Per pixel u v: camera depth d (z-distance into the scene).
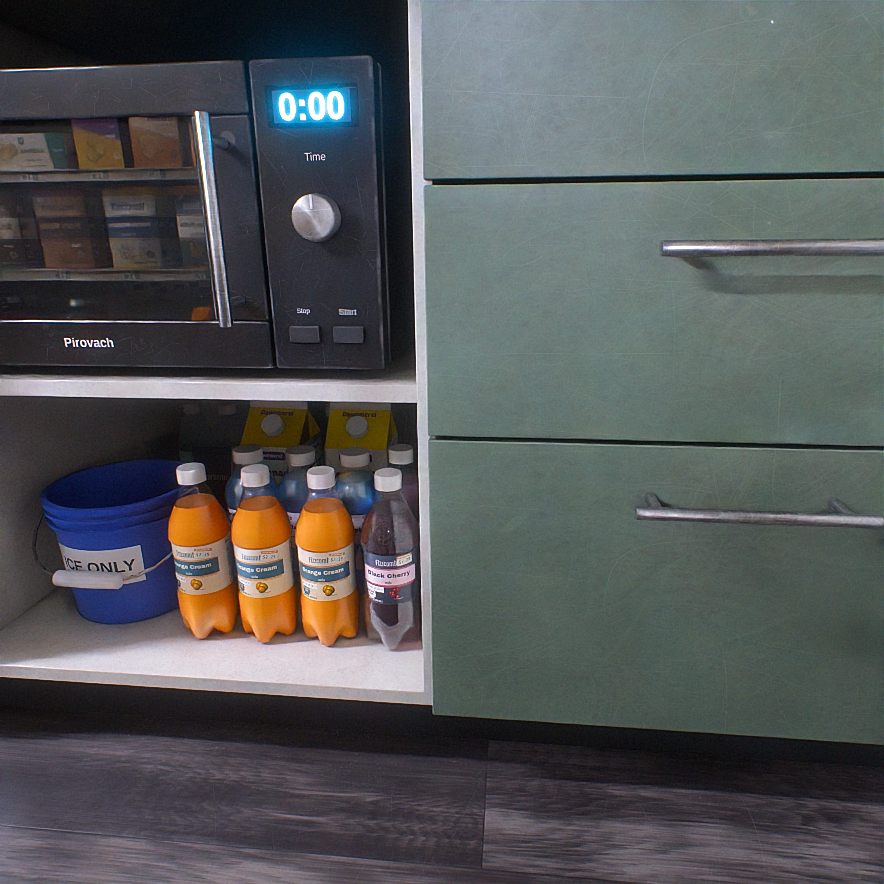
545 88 0.488
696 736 0.759
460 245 0.531
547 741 0.784
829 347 0.527
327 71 0.548
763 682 0.635
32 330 0.652
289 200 0.585
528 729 0.781
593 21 0.470
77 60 0.937
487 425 0.578
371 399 0.634
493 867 0.634
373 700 0.716
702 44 0.468
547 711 0.673
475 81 0.491
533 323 0.545
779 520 0.533
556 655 0.649
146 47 0.919
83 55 0.950
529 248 0.526
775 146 0.484
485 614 0.642
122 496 0.940
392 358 0.664
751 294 0.520
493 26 0.478
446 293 0.544
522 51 0.481
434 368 0.567
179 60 0.989
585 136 0.495
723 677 0.637
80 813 0.697
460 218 0.524
